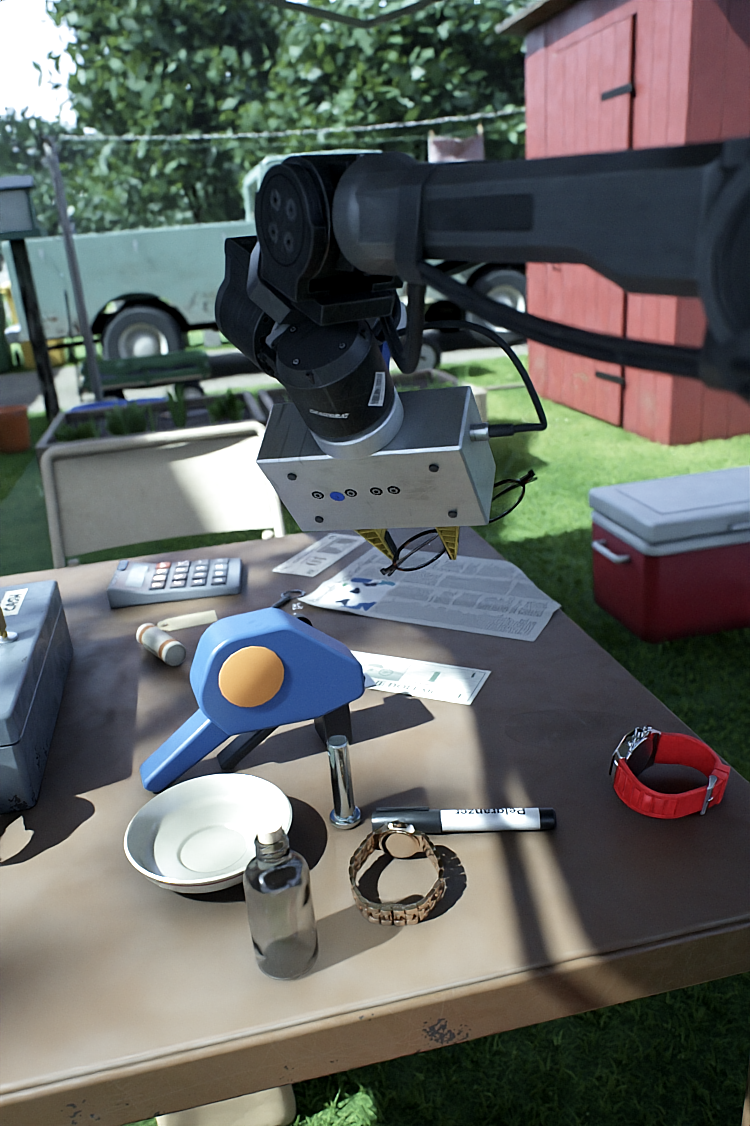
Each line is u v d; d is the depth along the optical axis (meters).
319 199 0.407
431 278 0.358
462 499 0.540
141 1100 0.475
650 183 0.264
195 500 1.744
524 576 1.055
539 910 0.544
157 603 1.073
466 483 0.524
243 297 0.503
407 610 0.988
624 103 4.095
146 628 0.943
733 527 2.230
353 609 1.001
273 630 0.675
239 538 3.445
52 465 1.691
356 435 0.507
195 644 0.953
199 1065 0.475
